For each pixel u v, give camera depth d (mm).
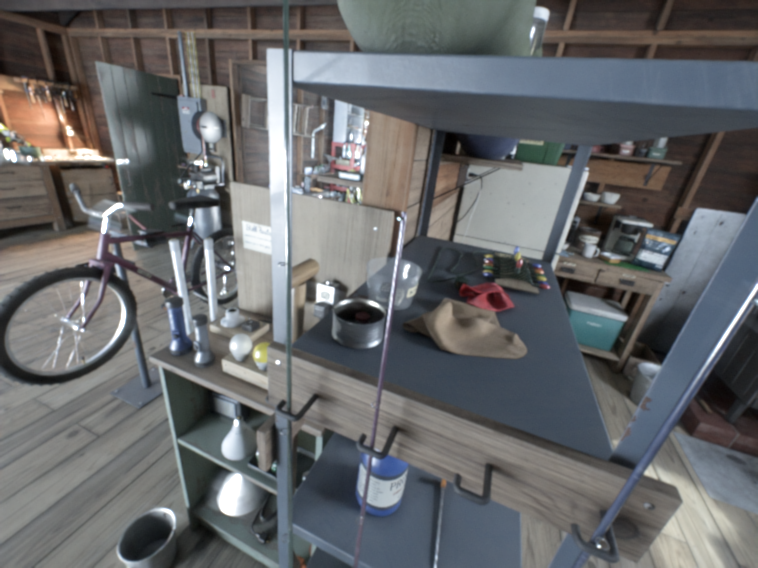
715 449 2066
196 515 1308
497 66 260
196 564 1263
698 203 2619
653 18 2370
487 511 678
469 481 378
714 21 2266
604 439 398
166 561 1213
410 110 480
